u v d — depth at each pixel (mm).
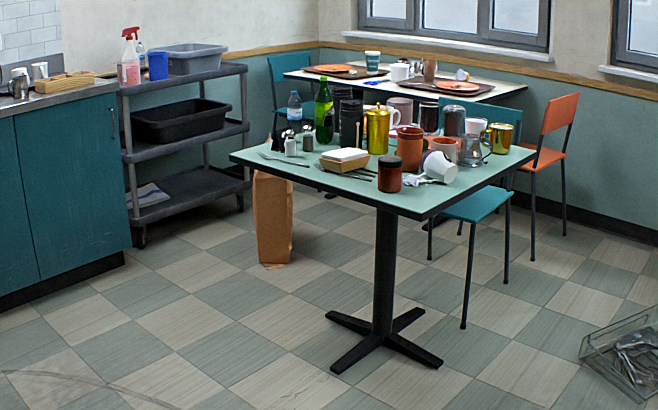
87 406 1821
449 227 3213
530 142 3315
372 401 1899
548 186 3305
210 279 2686
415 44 3687
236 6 3607
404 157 1742
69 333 2227
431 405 1867
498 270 2740
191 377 2011
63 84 2324
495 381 1967
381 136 1904
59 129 2308
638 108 2795
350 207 3490
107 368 2030
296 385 1983
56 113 2279
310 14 4105
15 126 2148
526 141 3331
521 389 1913
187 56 2898
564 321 2300
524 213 3386
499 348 2154
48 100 2216
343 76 3212
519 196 3464
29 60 2673
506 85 3165
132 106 3231
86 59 2943
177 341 2217
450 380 1988
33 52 2689
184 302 2492
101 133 2469
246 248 2989
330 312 2385
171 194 3251
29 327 2247
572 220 3251
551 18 3012
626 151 2908
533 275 2681
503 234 3118
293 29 4022
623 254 2846
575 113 3067
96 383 1943
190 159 3637
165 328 2300
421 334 2266
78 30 2859
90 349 2135
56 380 1937
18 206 2238
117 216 2632
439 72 3508
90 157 2455
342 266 2807
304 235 3133
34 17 2638
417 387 1961
